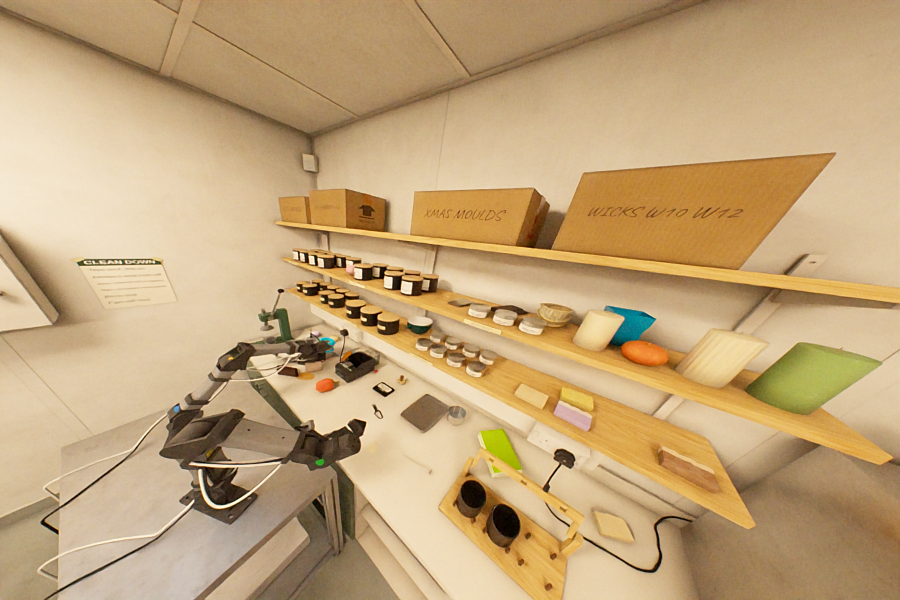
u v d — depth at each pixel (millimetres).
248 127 1071
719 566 525
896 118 350
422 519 637
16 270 731
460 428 961
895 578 318
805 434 331
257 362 1256
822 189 403
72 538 521
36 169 740
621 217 402
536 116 624
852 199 389
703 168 330
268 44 641
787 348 476
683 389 401
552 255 468
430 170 873
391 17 521
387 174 1012
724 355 394
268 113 1056
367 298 1396
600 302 657
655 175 362
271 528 574
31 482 1002
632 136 525
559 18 483
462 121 748
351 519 914
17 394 884
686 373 440
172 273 1074
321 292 1259
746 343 374
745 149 439
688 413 607
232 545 537
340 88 807
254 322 1442
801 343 365
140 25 623
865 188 380
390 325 950
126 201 896
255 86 851
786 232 438
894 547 330
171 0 538
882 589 323
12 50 648
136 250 964
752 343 370
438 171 854
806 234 425
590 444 533
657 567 587
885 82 348
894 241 378
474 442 901
